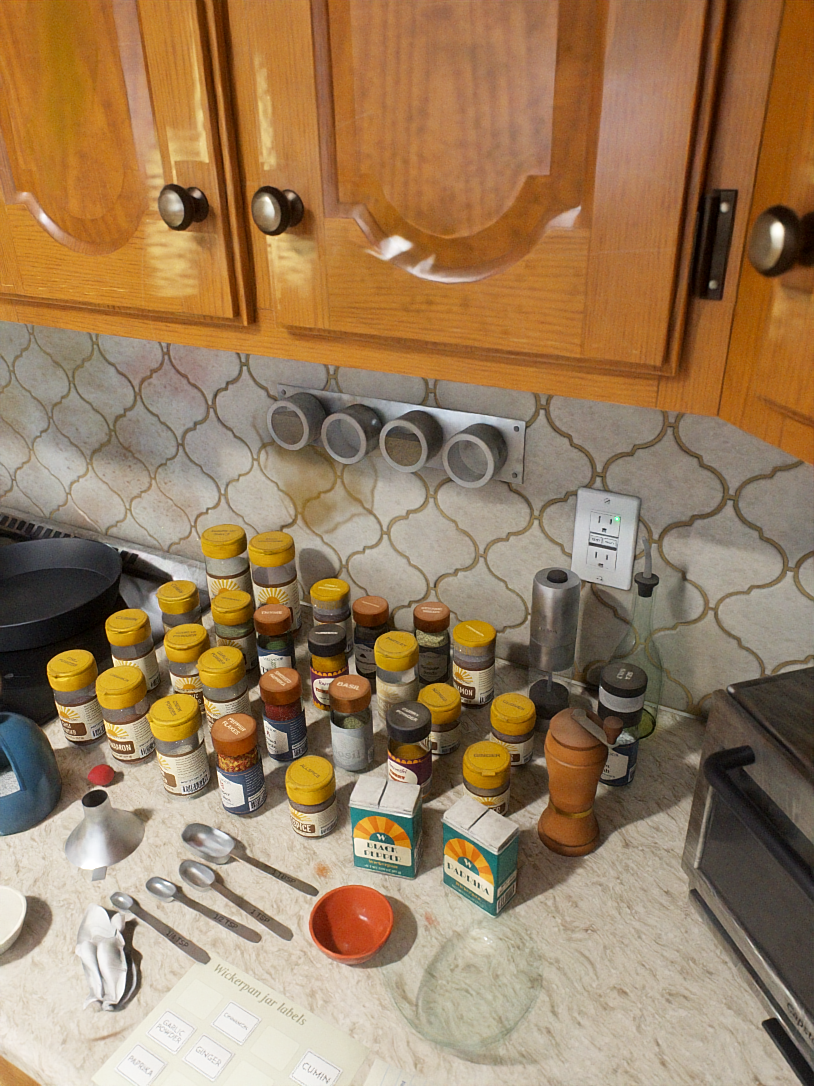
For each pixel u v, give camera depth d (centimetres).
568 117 47.1
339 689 85.2
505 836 69.7
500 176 50.0
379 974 68.2
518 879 76.4
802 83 41.0
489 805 81.1
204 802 85.7
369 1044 63.0
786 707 59.5
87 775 89.6
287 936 71.3
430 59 49.1
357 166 54.2
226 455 115.6
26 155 68.0
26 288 74.3
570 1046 62.6
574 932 71.3
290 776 79.2
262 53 53.9
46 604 120.5
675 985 66.8
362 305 58.1
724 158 45.4
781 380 42.6
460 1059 61.9
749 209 45.9
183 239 63.3
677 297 48.5
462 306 54.5
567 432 89.1
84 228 68.6
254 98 55.5
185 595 102.7
